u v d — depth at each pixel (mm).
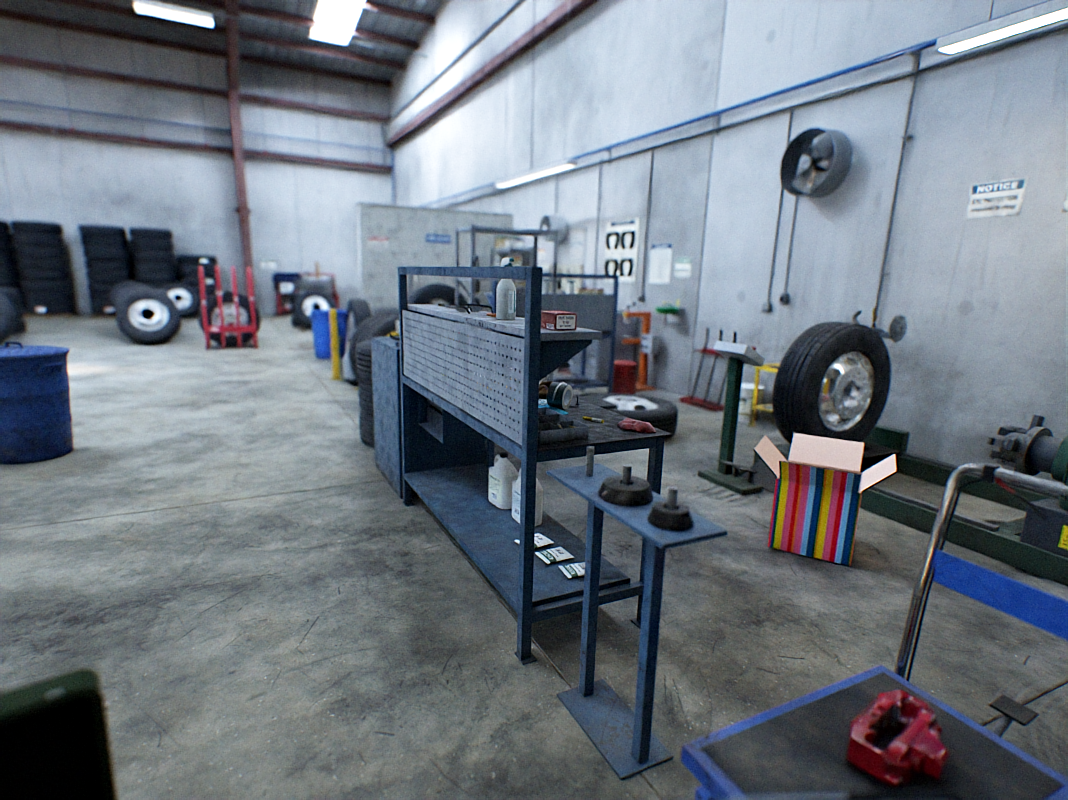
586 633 2062
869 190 5294
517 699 2106
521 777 1785
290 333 13786
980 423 4652
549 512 3769
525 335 2051
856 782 1437
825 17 5559
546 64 10167
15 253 15455
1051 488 1567
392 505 3814
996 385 4537
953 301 4756
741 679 2248
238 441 5130
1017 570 3193
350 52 16831
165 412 6071
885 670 1856
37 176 15964
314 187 18918
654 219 7928
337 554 3140
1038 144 4214
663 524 1584
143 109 16639
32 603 2637
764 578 3013
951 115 4681
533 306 2005
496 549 2757
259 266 18697
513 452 2223
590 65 8998
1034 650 2499
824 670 2317
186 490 3984
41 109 15730
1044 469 3289
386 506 3795
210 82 17176
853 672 2312
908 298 5061
